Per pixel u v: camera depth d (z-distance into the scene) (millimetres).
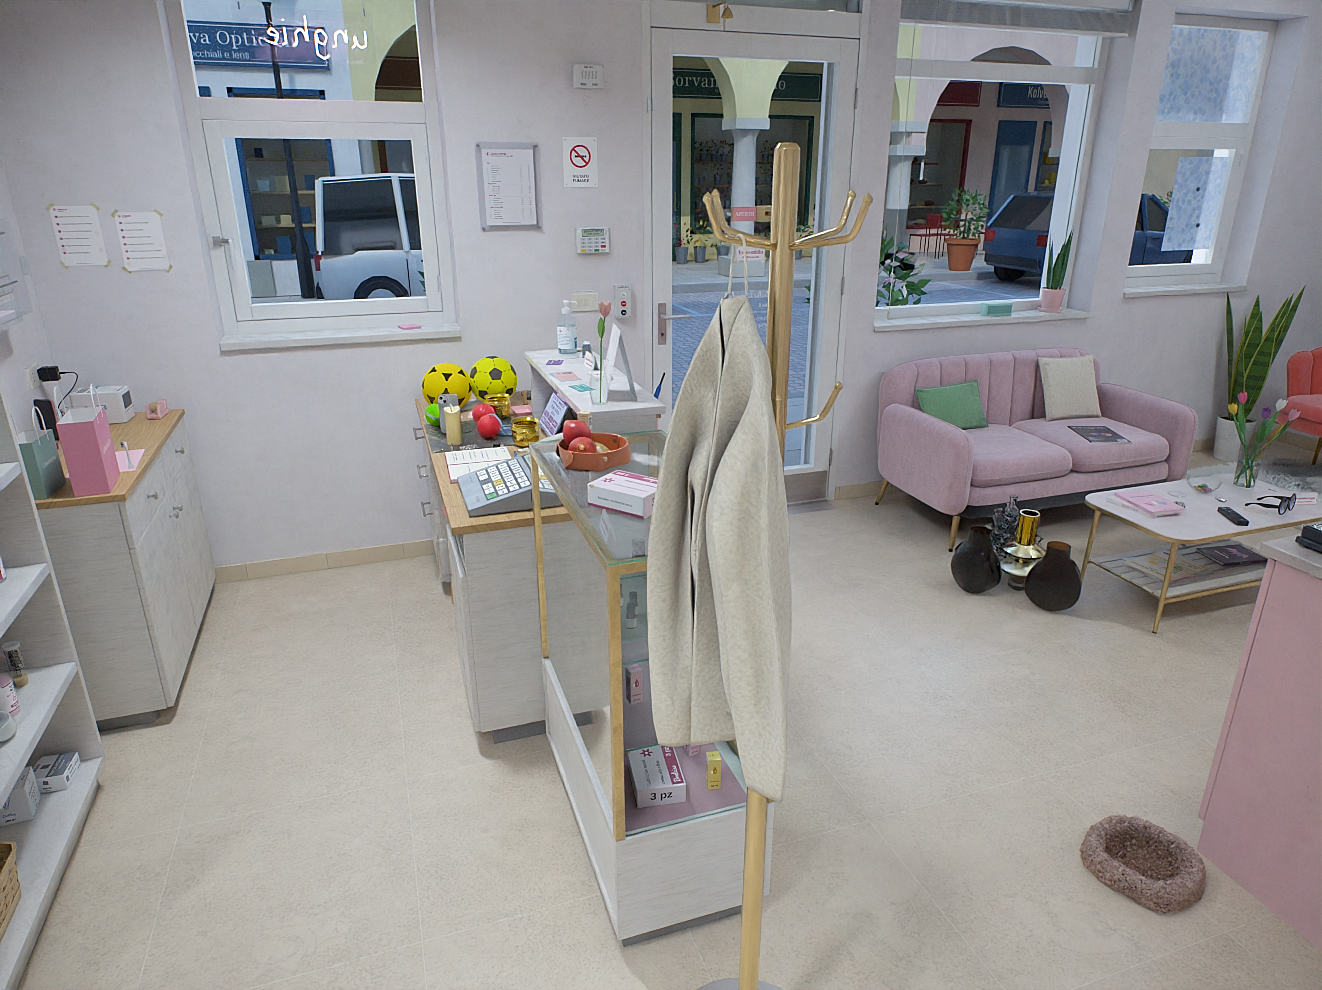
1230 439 5226
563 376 2785
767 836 1972
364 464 3756
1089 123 4605
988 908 2081
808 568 3856
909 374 4309
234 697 2909
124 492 2502
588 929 2022
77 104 3008
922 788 2485
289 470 3659
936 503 3986
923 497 4077
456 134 3442
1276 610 1976
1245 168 5063
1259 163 4982
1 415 2097
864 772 2550
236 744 2671
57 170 3051
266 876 2172
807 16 3750
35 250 3108
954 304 4709
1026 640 3268
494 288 3691
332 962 1937
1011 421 4609
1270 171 4928
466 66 3373
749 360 1150
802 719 2796
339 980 1894
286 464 3647
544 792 2467
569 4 3421
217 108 3289
